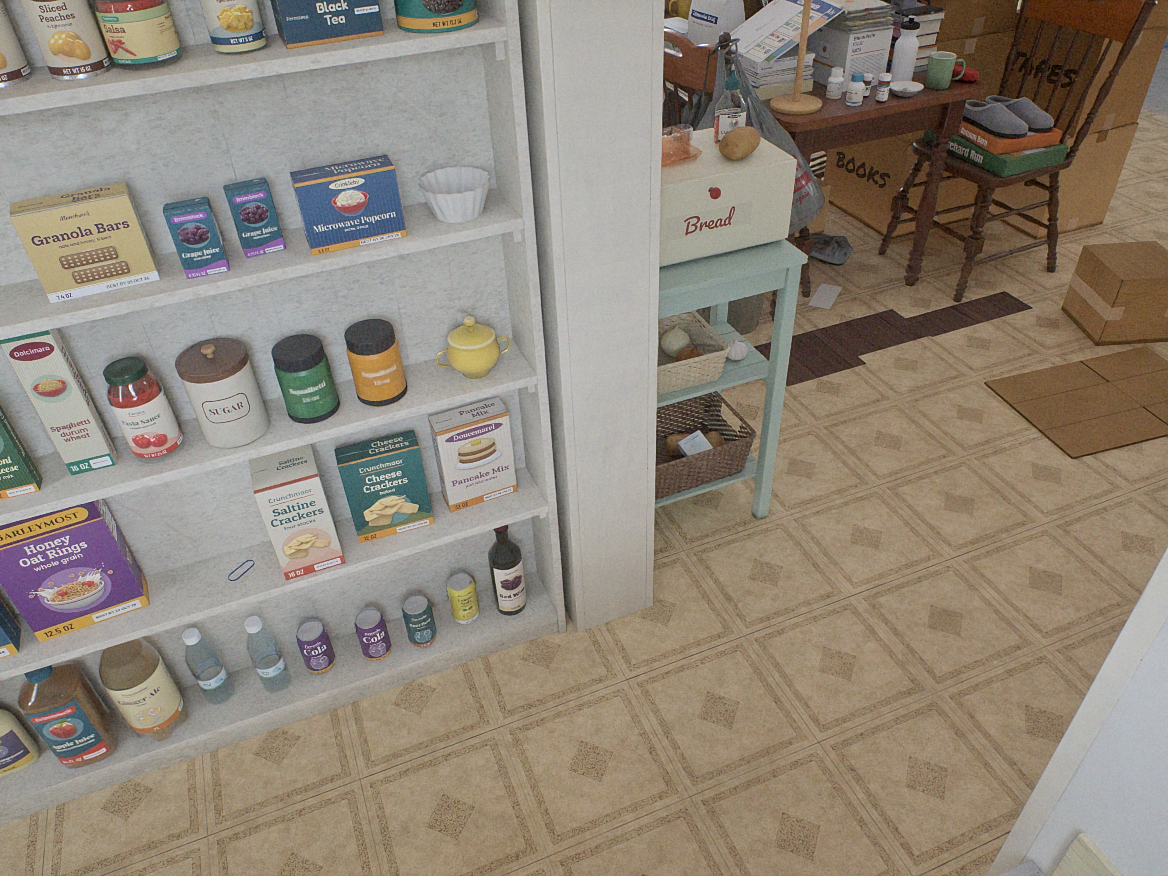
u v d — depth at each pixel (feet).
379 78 4.370
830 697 6.237
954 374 9.275
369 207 4.330
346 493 5.435
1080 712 2.051
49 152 4.012
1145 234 11.587
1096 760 2.044
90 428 4.564
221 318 4.776
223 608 5.369
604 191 4.643
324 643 6.125
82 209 3.917
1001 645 6.526
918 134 10.991
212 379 4.519
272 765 6.003
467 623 6.565
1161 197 12.453
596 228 4.756
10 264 4.221
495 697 6.357
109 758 5.823
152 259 4.167
